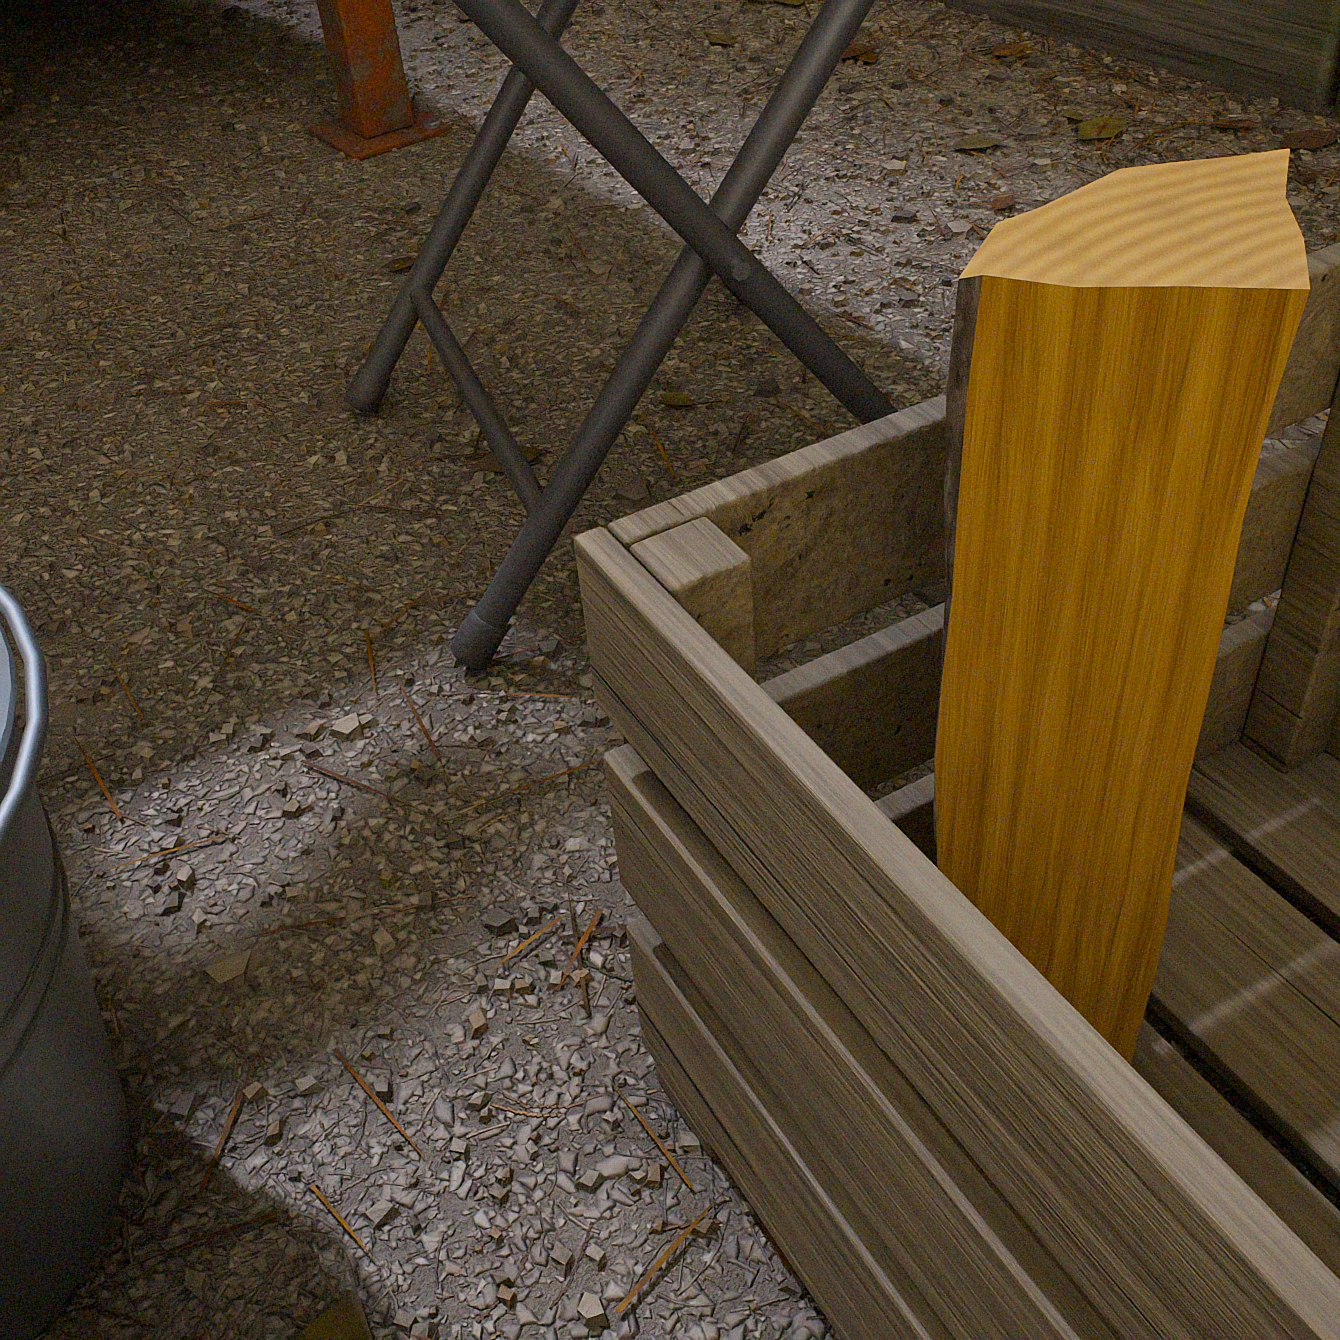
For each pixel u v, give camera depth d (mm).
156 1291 499
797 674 466
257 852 652
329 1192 522
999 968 273
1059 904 400
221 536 846
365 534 837
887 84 1322
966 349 300
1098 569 325
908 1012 311
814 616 442
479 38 1511
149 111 1415
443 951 602
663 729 384
